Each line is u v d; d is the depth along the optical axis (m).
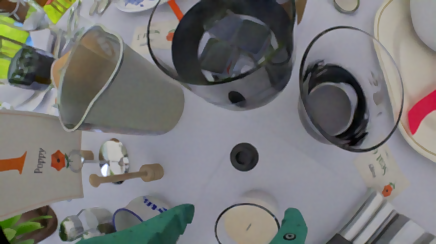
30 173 0.127
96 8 0.341
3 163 0.114
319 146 0.194
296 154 0.199
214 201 0.214
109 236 0.056
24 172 0.124
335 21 0.206
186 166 0.228
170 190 0.229
